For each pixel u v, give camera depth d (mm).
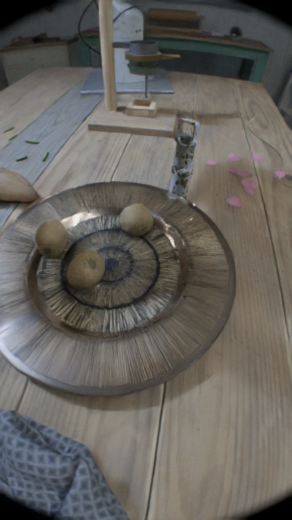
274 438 210
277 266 338
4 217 381
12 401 224
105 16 432
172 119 583
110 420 219
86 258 271
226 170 481
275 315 291
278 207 417
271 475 190
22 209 394
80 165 476
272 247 363
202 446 207
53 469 157
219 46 1744
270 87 2364
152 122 568
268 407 228
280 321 286
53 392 232
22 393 231
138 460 200
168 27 2010
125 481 189
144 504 177
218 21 1960
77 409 224
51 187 431
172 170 387
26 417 211
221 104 717
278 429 215
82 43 1858
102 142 536
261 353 262
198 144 543
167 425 218
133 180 449
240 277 324
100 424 217
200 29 1954
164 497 181
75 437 209
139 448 206
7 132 571
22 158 484
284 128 634
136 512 173
